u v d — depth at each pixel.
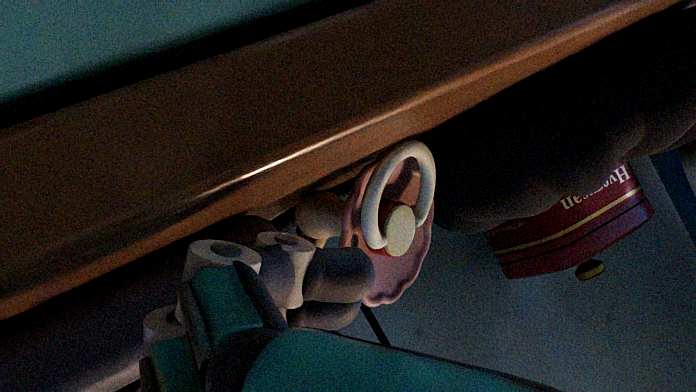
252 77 0.123
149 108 0.115
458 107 0.192
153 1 0.123
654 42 0.213
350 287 0.112
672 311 0.749
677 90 0.210
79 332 0.155
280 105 0.124
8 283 0.103
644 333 0.729
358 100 0.130
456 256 0.662
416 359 0.070
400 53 0.136
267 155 0.121
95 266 0.135
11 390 0.148
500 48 0.146
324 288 0.110
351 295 0.113
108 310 0.159
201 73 0.120
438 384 0.066
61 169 0.108
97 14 0.119
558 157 0.213
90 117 0.111
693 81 0.212
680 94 0.210
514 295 0.677
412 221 0.221
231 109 0.120
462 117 0.236
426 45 0.139
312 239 0.317
